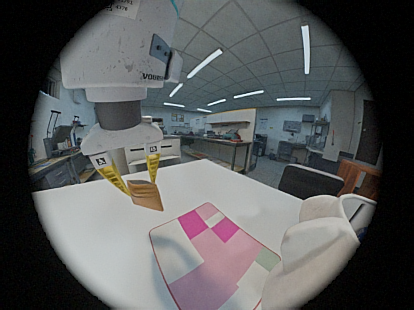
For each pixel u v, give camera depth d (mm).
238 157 2399
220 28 667
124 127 72
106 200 277
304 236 54
